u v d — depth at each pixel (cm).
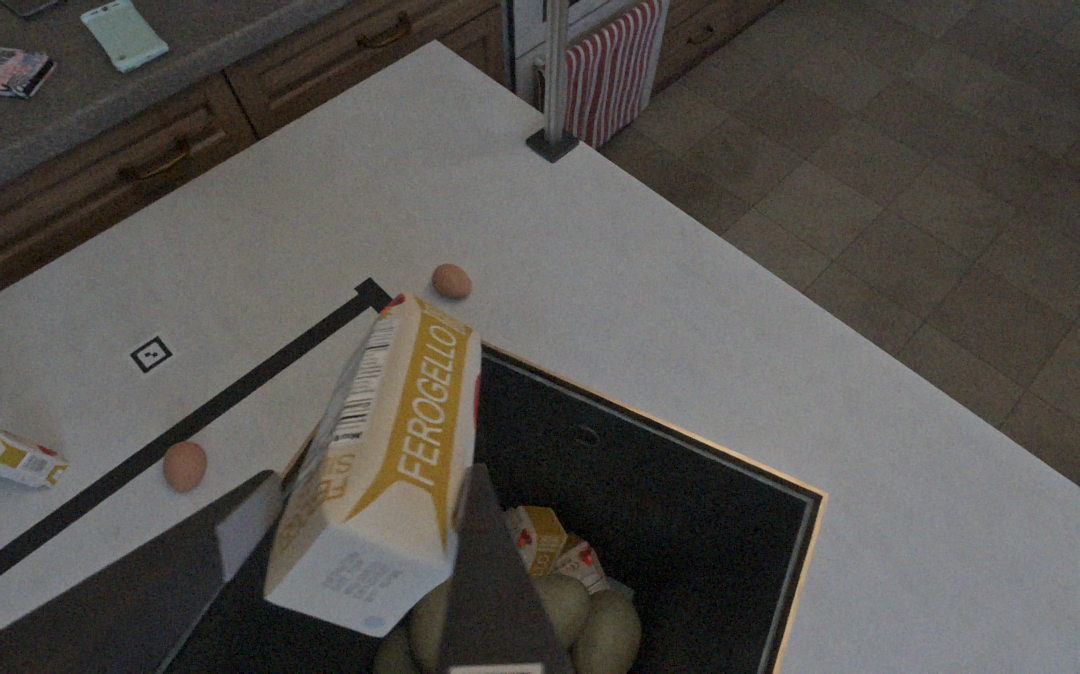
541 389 39.2
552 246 83.0
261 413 71.6
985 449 69.2
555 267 81.4
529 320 77.5
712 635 38.4
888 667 58.8
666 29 178.8
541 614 9.3
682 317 77.6
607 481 45.2
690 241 83.4
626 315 77.8
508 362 38.5
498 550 11.3
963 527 65.1
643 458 39.9
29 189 85.2
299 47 100.1
